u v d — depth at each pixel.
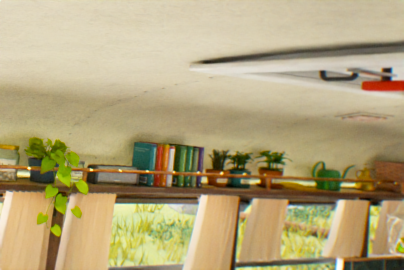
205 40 1.015
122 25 0.930
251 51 1.099
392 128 2.372
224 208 2.303
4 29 1.029
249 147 2.406
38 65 1.377
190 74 1.435
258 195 2.456
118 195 2.180
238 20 0.818
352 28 0.803
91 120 1.981
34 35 1.069
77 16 0.884
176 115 2.009
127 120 2.019
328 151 2.601
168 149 2.081
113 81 1.554
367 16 0.709
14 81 1.556
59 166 1.808
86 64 1.351
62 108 1.851
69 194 2.036
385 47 0.944
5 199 1.915
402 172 2.655
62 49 1.193
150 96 1.753
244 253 2.367
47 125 1.966
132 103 1.837
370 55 0.916
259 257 2.386
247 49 1.080
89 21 0.916
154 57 1.236
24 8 0.852
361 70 0.991
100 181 1.979
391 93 1.460
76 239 2.029
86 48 1.171
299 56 1.084
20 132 1.963
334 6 0.668
